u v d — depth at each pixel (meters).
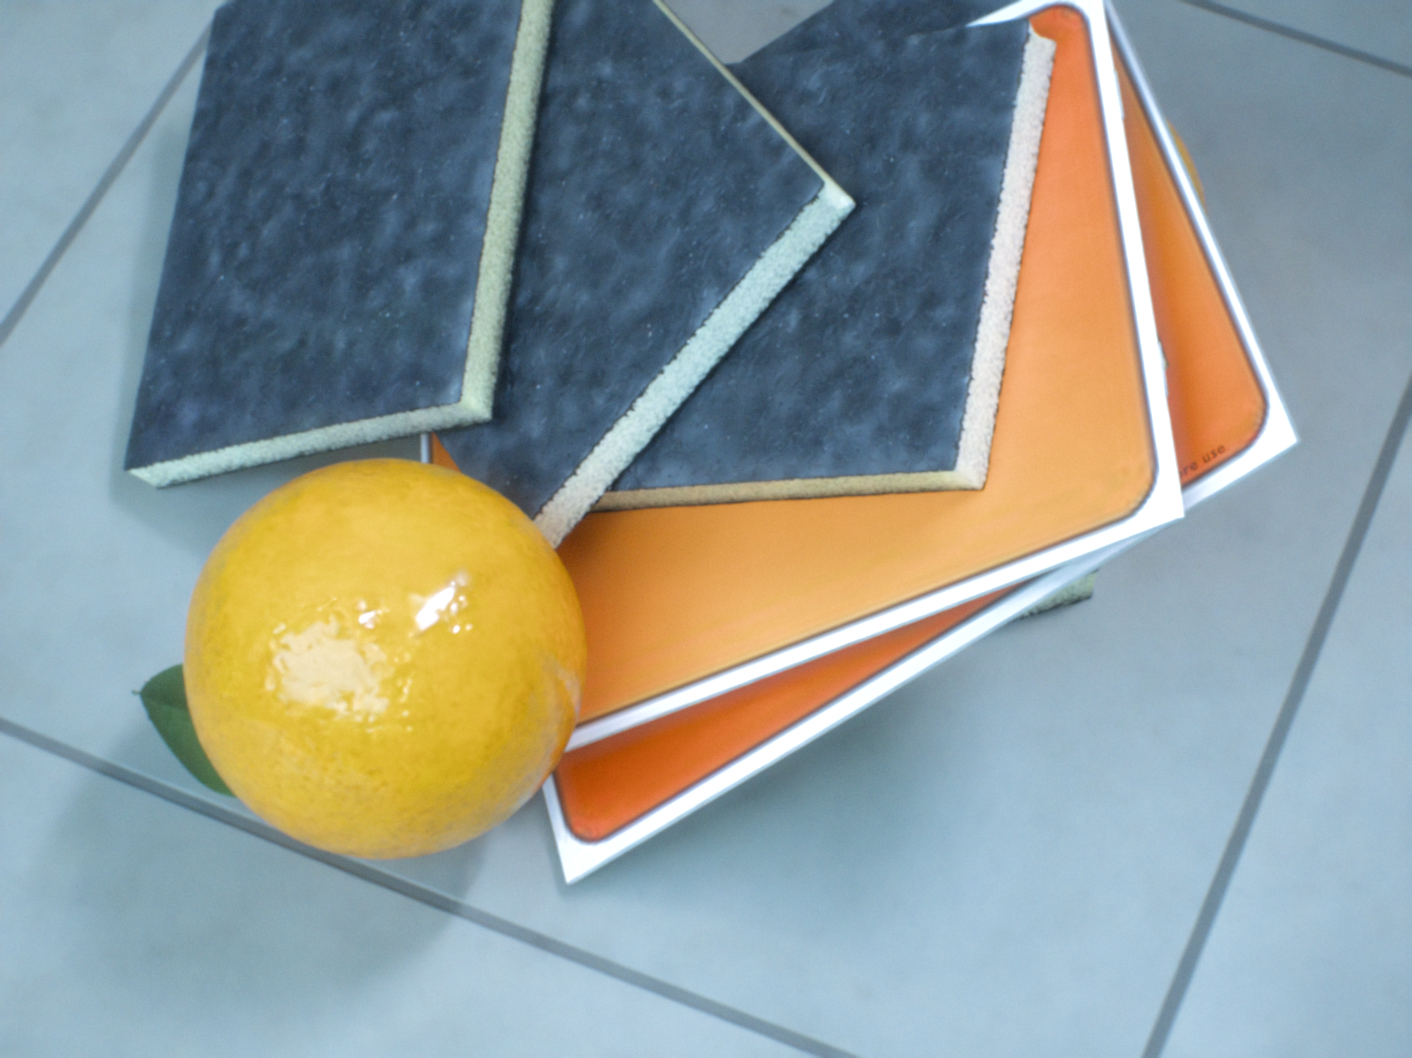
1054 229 0.681
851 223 0.698
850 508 0.687
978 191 0.681
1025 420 0.669
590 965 0.708
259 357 0.749
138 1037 0.696
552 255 0.728
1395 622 0.759
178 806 0.726
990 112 0.686
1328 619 0.760
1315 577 0.766
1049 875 0.722
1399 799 0.734
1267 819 0.731
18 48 0.844
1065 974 0.709
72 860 0.718
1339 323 0.806
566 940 0.711
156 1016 0.698
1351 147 0.836
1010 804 0.732
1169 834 0.728
